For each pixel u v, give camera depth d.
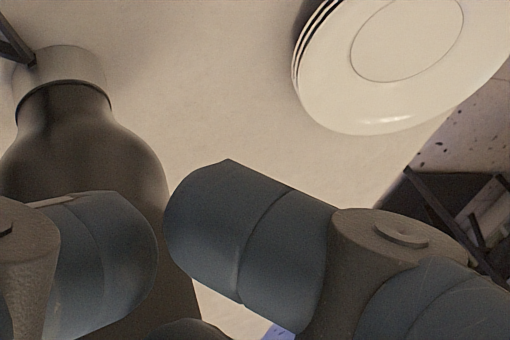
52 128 0.313
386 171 0.596
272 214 0.084
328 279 0.079
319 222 0.084
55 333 0.079
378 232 0.082
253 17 0.414
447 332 0.069
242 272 0.082
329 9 0.404
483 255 2.088
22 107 0.347
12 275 0.070
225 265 0.083
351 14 0.411
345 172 0.571
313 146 0.528
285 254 0.081
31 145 0.305
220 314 0.655
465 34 0.481
